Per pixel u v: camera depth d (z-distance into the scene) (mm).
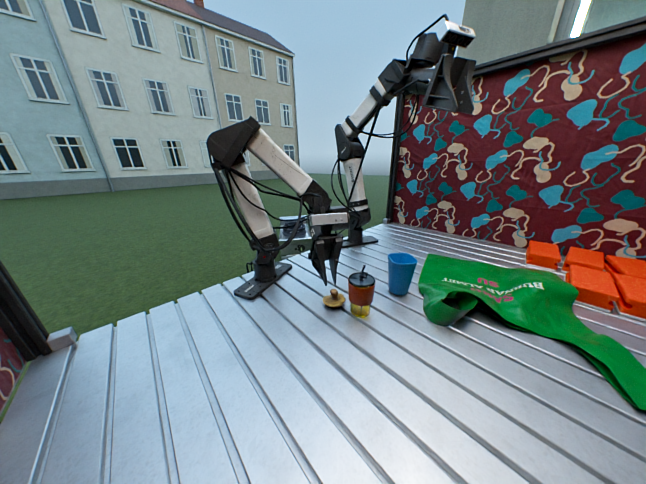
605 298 457
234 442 261
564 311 455
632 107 555
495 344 389
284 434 277
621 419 274
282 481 228
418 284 574
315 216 476
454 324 438
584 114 613
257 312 489
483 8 1287
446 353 373
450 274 624
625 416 282
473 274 614
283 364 361
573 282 496
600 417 276
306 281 612
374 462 243
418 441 262
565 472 229
